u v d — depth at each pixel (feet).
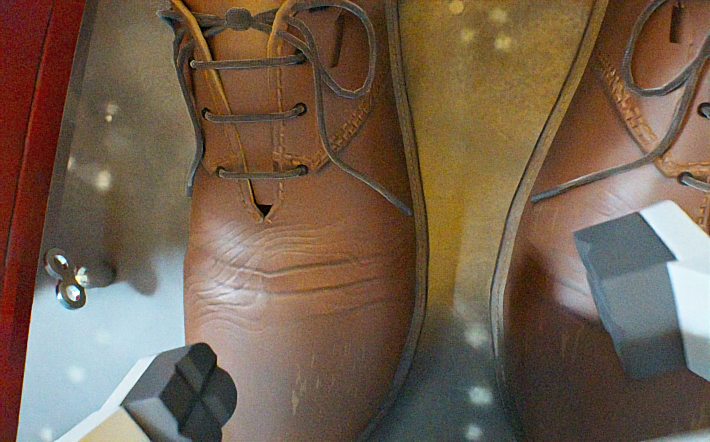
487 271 0.635
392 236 0.561
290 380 0.546
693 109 0.405
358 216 0.530
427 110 0.668
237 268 0.539
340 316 0.538
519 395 0.567
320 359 0.541
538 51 0.646
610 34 0.497
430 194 0.657
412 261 0.608
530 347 0.542
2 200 0.976
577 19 0.639
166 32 0.754
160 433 0.288
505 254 0.618
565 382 0.510
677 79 0.392
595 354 0.491
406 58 0.679
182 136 0.734
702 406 0.460
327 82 0.445
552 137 0.611
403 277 0.581
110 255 0.740
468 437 0.622
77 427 0.278
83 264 0.748
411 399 0.640
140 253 0.731
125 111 0.756
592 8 0.577
